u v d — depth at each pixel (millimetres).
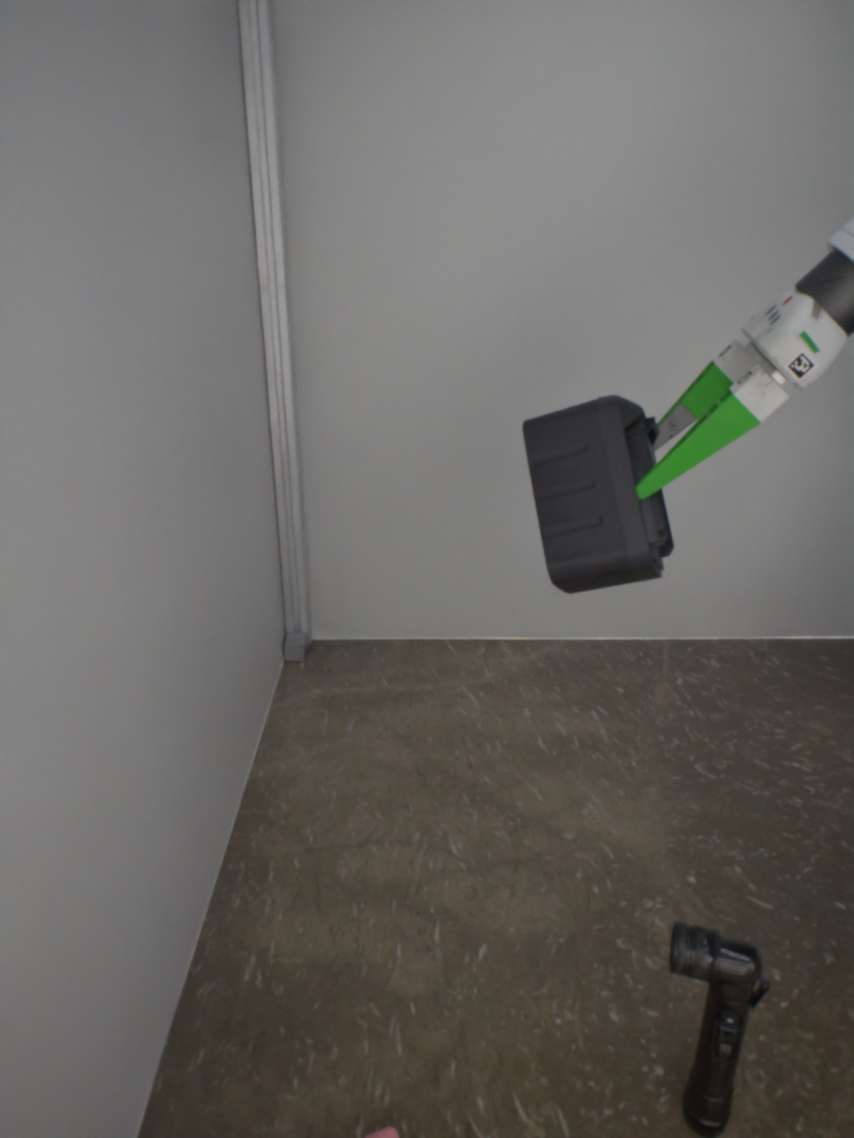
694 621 1082
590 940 637
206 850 665
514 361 946
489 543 1037
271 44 801
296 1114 514
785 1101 521
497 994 593
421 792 801
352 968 613
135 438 502
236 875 700
